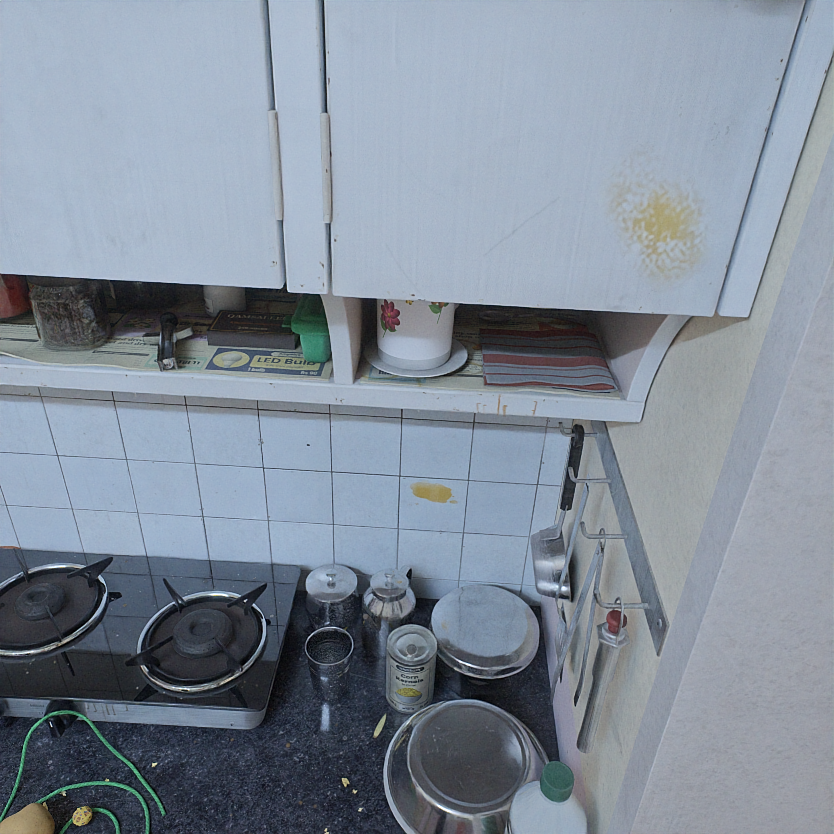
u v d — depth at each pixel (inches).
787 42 15.95
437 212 18.23
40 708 40.84
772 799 25.67
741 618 21.18
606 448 33.88
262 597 46.14
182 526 48.68
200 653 41.31
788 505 18.95
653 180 17.58
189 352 29.96
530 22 15.96
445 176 17.76
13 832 35.36
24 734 41.46
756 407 18.57
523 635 44.60
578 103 16.76
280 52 16.51
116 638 43.06
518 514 46.74
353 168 17.77
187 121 17.36
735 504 19.48
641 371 27.04
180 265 19.27
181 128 17.45
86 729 41.81
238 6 16.08
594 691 28.71
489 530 47.57
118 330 31.39
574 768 37.43
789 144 17.03
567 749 39.36
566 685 40.51
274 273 19.30
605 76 16.45
